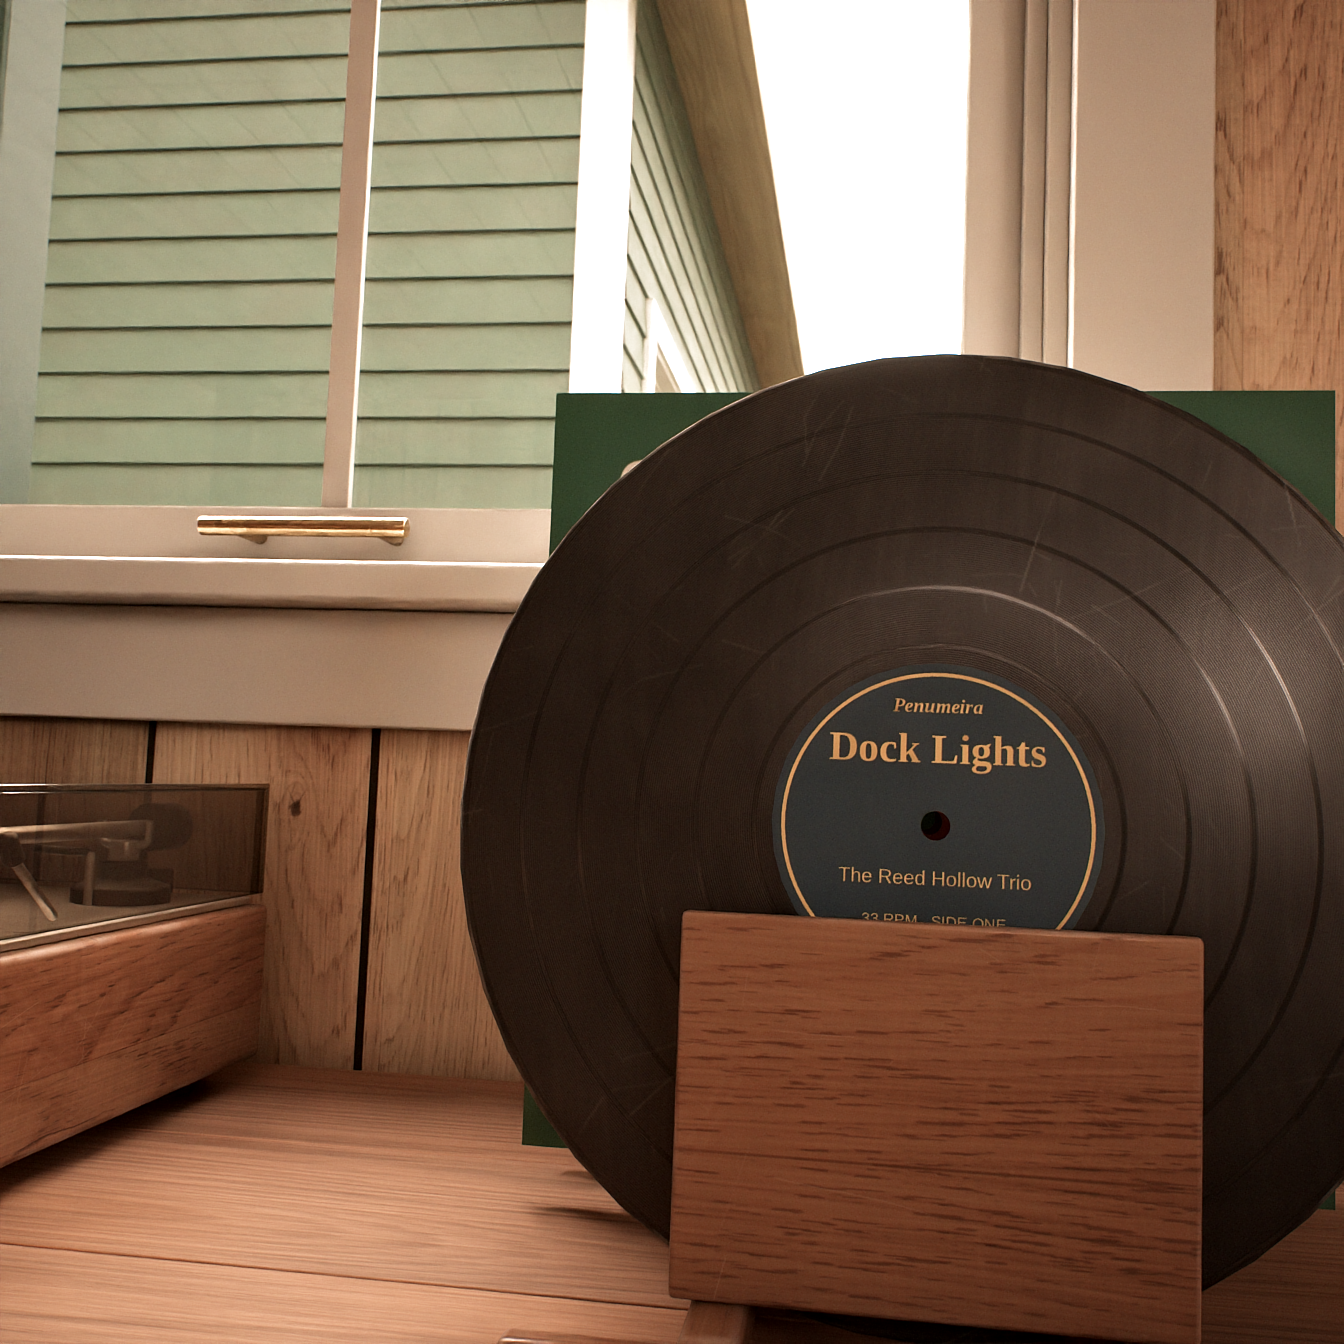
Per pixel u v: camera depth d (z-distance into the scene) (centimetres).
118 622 80.7
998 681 40.9
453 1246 48.8
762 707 41.8
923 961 38.7
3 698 81.3
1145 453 41.2
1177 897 39.3
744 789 41.6
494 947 42.0
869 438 42.5
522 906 42.0
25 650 81.4
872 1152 38.5
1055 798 40.2
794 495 42.6
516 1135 63.9
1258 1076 38.4
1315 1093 38.1
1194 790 39.7
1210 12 74.2
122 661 80.4
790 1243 38.6
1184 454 41.0
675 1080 40.7
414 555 82.7
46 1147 54.0
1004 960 38.4
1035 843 40.1
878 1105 38.6
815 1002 39.1
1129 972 37.9
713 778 41.7
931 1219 38.1
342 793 79.3
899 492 42.1
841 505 42.3
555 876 42.0
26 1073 52.3
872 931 39.0
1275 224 74.3
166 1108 66.3
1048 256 75.9
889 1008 38.7
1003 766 40.5
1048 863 40.0
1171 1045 37.6
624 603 42.9
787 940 39.3
